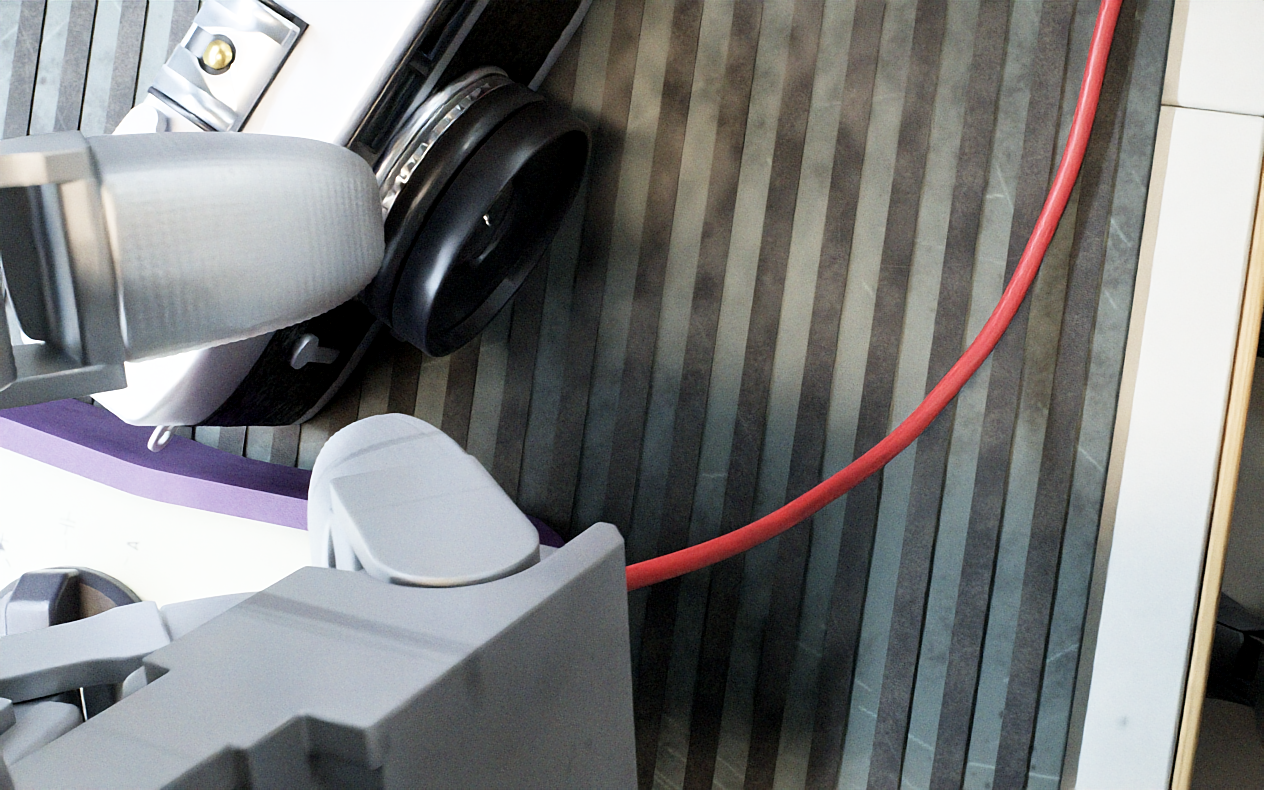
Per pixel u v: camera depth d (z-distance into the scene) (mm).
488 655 113
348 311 284
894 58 293
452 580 123
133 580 274
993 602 290
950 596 291
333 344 288
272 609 120
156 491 270
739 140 297
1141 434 288
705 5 299
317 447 311
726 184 297
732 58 297
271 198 167
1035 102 288
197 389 247
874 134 293
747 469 297
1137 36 286
